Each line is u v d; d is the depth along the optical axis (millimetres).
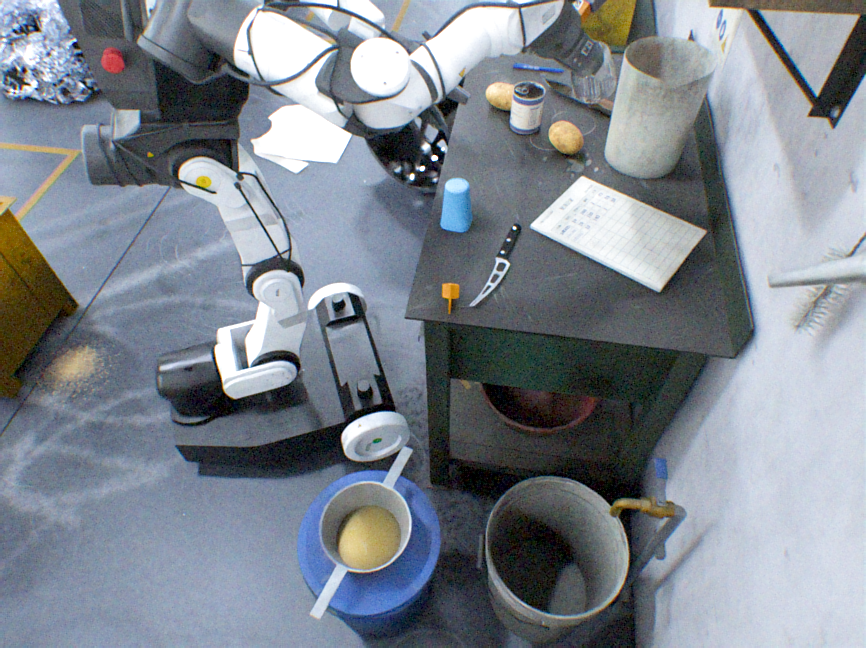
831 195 834
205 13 795
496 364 1360
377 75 782
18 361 2032
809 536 785
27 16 3185
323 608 1187
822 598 739
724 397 1133
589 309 1152
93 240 2516
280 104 3131
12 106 3185
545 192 1371
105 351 2150
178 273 2383
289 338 1677
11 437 1942
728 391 1117
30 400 2028
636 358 1256
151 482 1832
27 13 3162
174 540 1719
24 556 1702
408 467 1841
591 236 1264
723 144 1316
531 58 1748
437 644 1535
